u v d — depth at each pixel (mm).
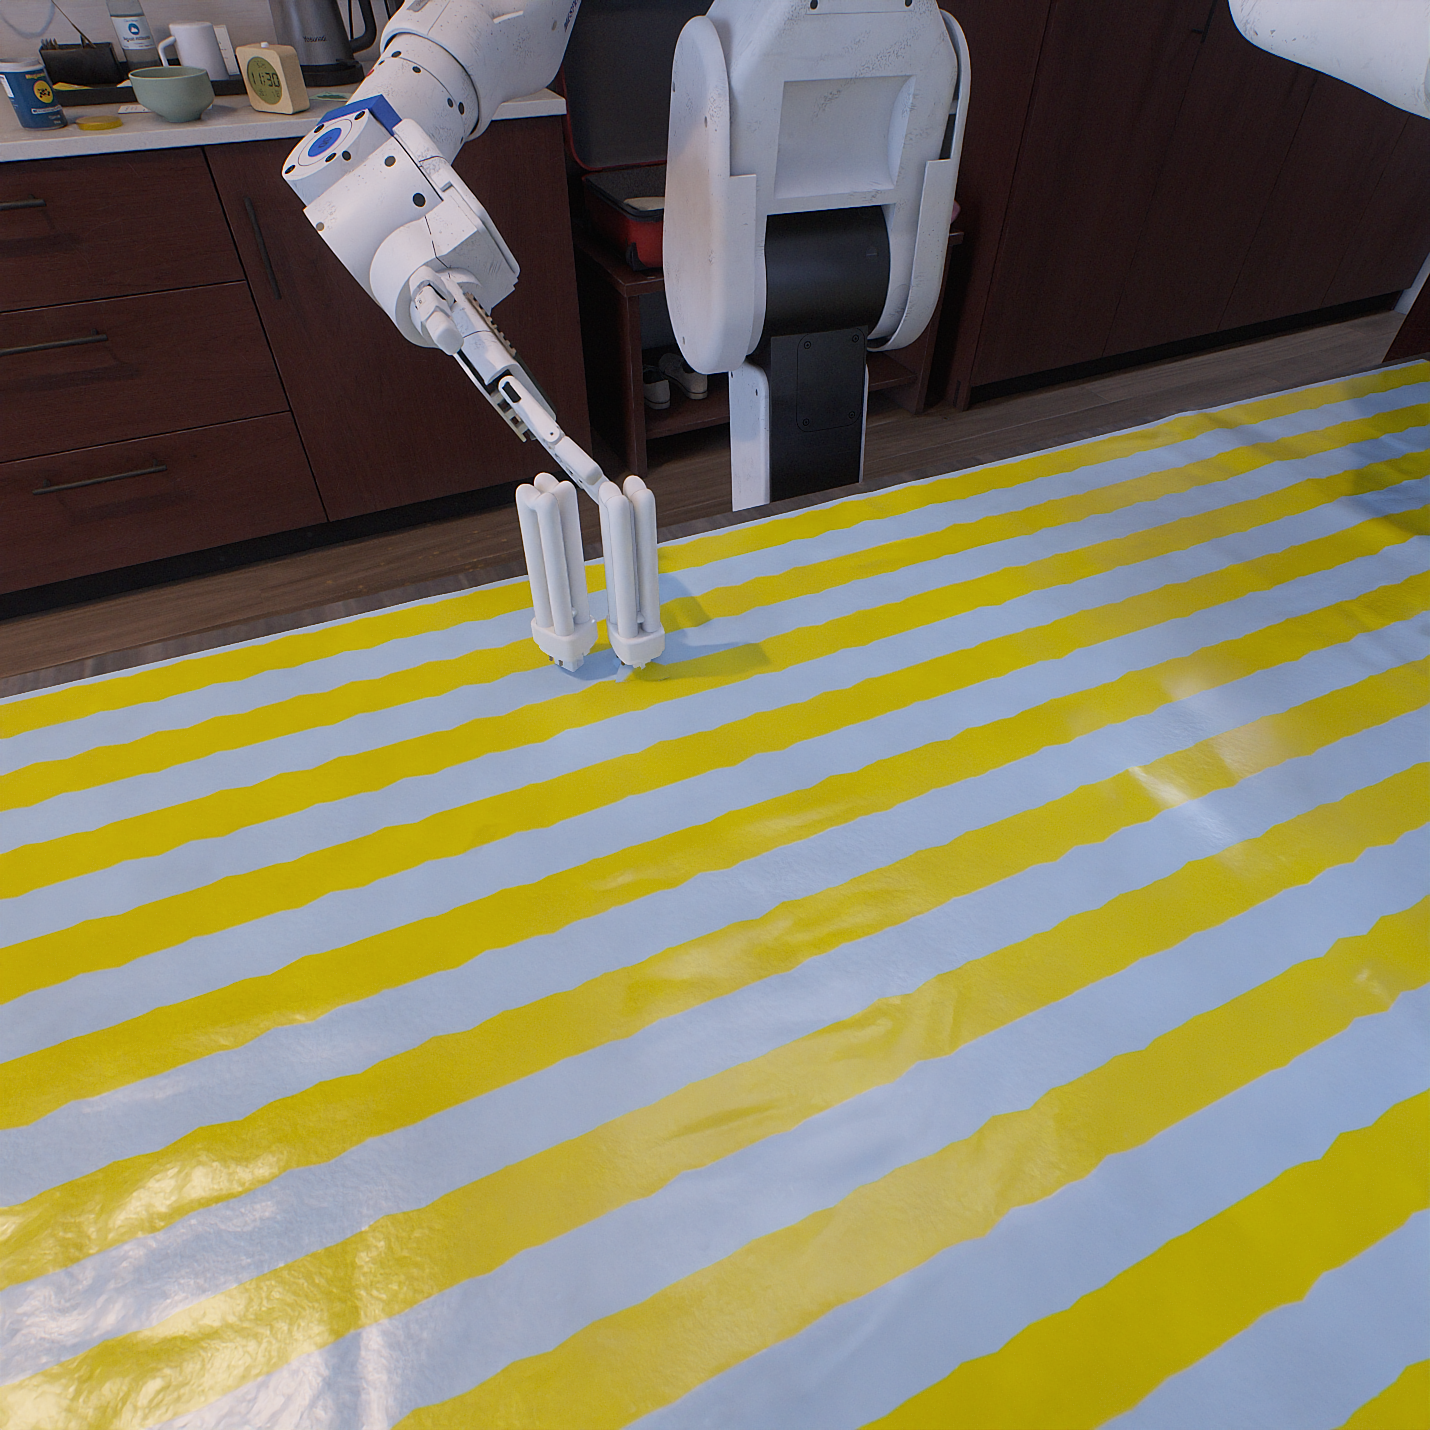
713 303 738
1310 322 3178
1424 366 940
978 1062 391
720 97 643
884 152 733
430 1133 367
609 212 2032
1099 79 2138
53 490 1684
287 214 1611
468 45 670
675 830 481
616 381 2249
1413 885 461
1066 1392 307
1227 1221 346
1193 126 2348
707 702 553
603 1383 306
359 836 476
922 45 660
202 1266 331
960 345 2573
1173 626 614
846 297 779
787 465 865
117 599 1945
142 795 495
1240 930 441
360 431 1912
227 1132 366
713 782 506
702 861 466
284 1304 323
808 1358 311
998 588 644
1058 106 2135
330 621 608
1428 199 2962
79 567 1833
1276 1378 311
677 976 419
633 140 2245
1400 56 404
